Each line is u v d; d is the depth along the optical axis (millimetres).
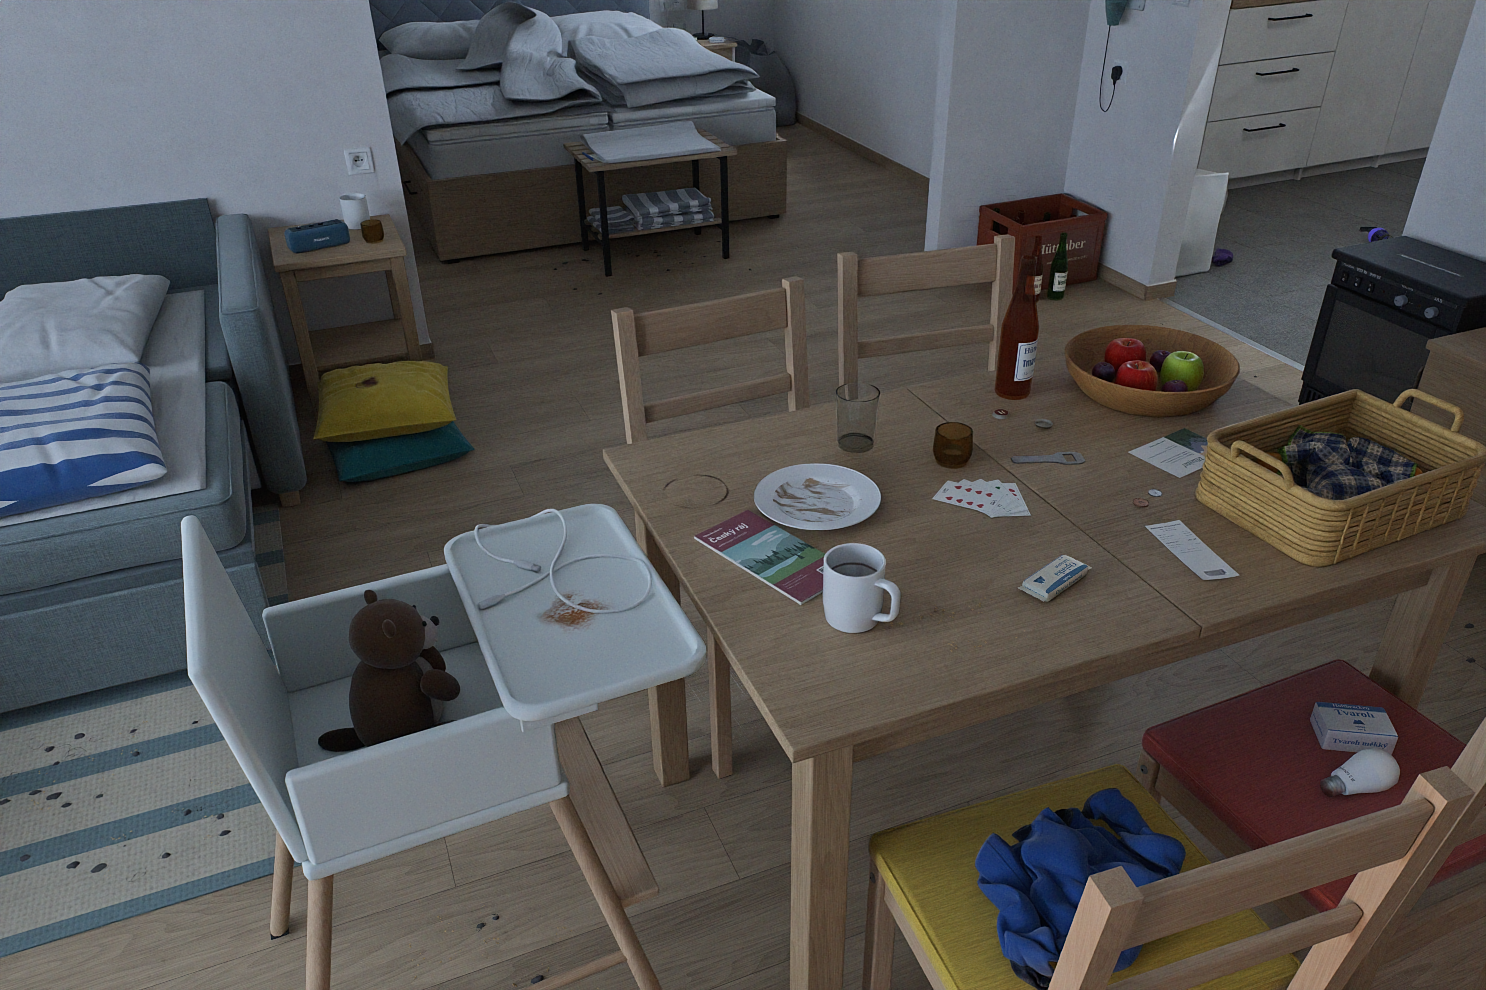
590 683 1442
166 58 3364
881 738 1445
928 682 1420
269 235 3586
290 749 1518
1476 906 1541
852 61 6307
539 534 1742
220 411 2773
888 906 1584
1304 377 3466
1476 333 2931
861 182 5963
